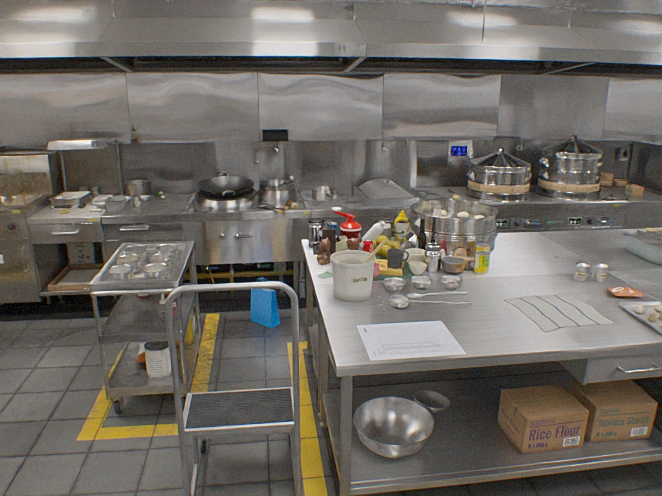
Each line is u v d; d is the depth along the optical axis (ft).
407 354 6.470
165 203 14.476
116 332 9.282
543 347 6.634
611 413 7.627
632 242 10.280
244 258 13.937
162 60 14.691
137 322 9.680
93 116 15.279
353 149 16.187
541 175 15.616
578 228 15.115
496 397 8.937
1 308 14.093
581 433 7.580
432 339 6.850
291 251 14.047
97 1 12.977
